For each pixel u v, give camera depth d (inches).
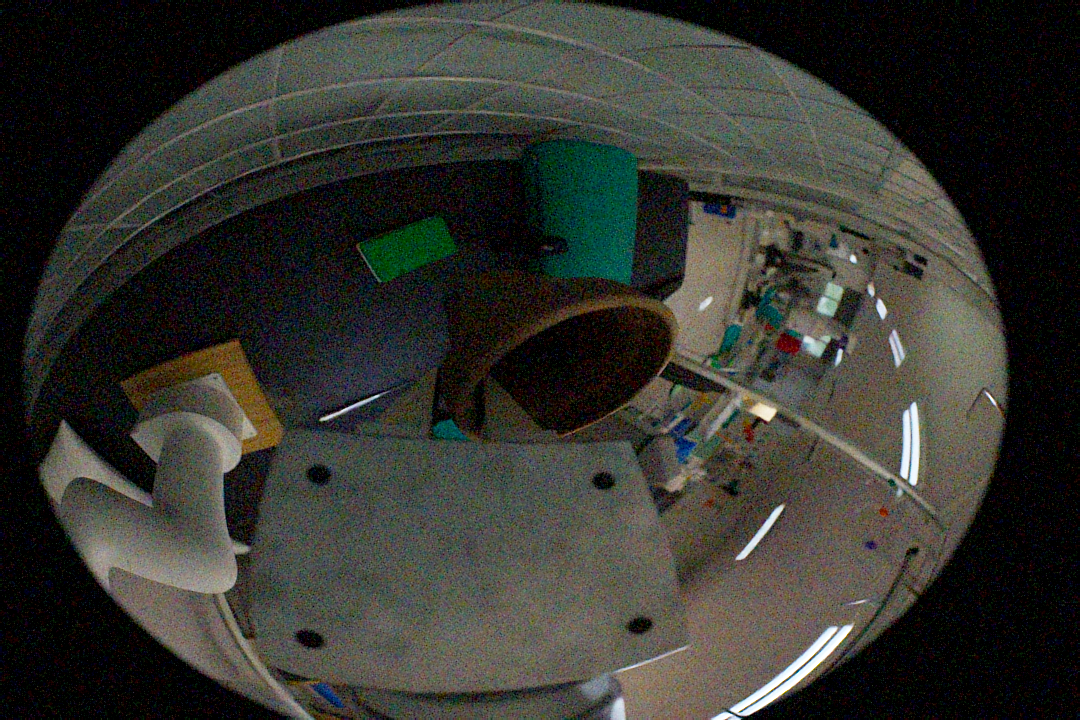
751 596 51.15
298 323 11.64
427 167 10.21
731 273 94.57
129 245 5.74
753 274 97.52
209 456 7.19
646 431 55.45
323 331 12.69
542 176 11.85
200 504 5.03
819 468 102.68
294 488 2.13
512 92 7.29
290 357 12.30
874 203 6.98
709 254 74.58
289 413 13.75
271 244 8.60
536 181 12.23
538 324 3.51
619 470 3.10
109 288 5.67
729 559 107.49
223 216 10.19
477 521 2.35
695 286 79.94
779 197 20.50
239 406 10.97
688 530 167.20
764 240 105.13
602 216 13.30
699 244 67.76
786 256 86.01
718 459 212.17
